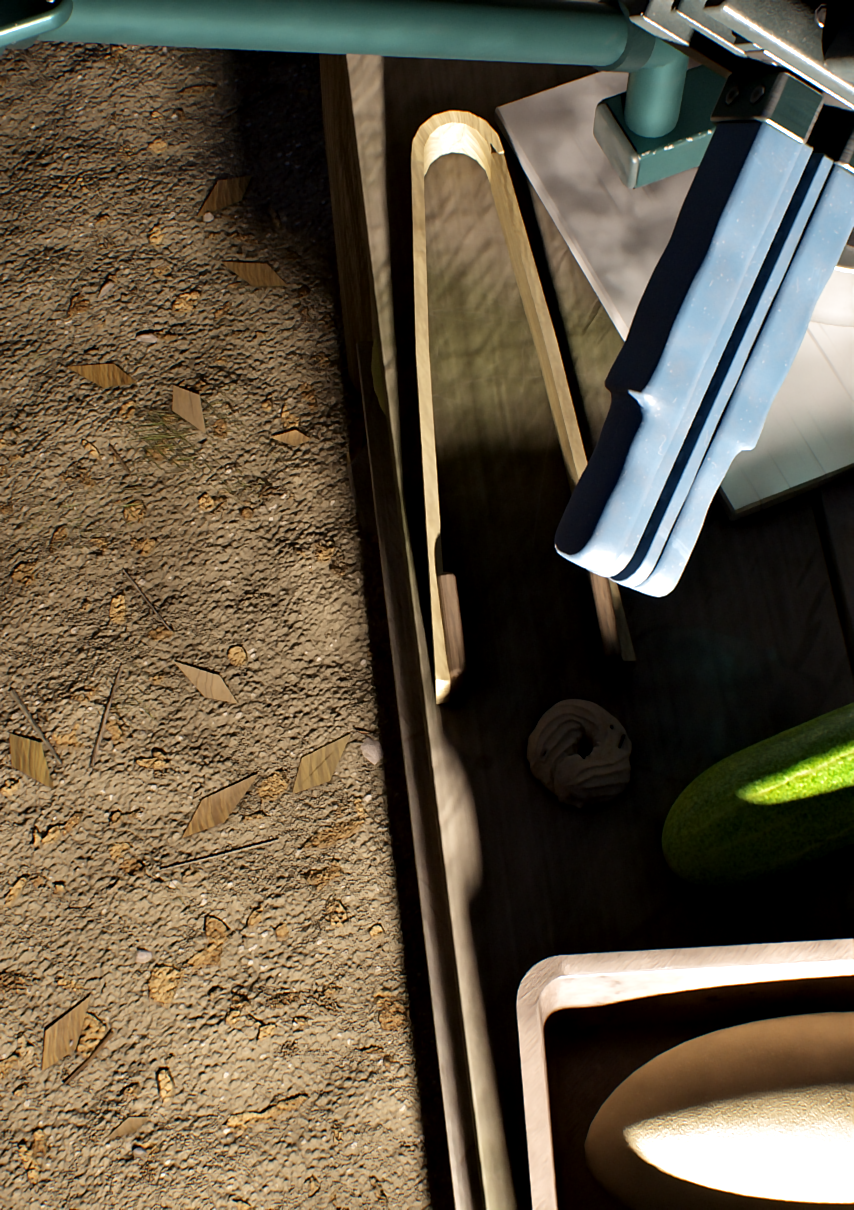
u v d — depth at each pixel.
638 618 0.859
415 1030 1.616
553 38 0.761
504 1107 0.758
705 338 0.382
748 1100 0.693
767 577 0.868
